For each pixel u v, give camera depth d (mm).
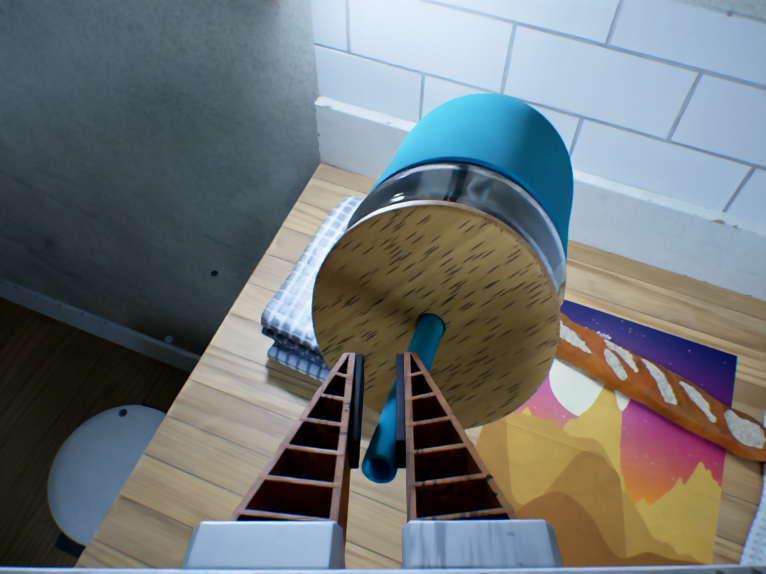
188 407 598
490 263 194
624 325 651
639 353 634
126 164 964
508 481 565
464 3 544
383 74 638
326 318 214
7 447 1501
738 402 608
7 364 1616
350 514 549
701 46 496
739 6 468
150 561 526
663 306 664
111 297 1433
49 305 1611
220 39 691
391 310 208
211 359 625
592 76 553
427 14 566
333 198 735
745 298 671
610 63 537
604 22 511
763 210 594
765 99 510
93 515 1056
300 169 817
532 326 199
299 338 574
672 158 588
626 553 534
